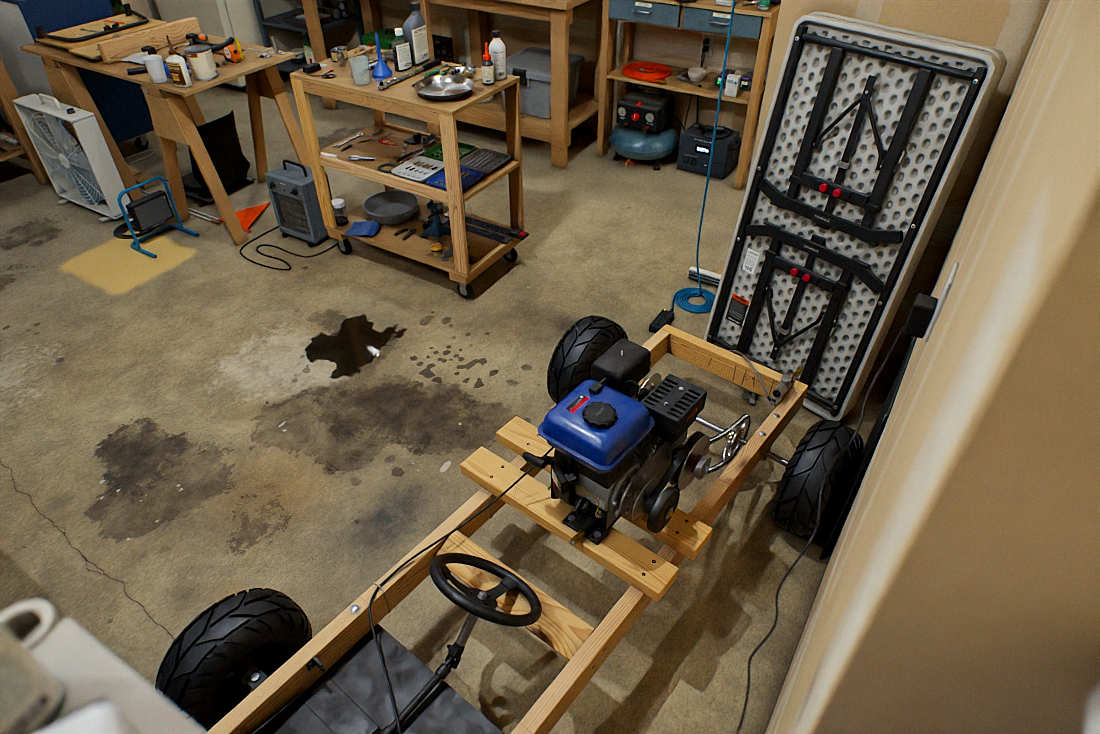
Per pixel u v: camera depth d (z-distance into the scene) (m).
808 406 2.565
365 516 2.232
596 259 3.382
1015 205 0.539
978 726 0.430
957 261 1.229
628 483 1.712
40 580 2.066
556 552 2.122
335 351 2.865
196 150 3.272
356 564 2.097
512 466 1.947
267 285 3.239
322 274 3.305
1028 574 0.352
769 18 3.359
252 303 3.130
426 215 3.399
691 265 3.333
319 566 2.093
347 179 4.069
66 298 3.174
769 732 1.431
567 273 3.291
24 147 3.912
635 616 1.706
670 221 3.657
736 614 1.962
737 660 1.861
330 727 1.544
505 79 2.813
